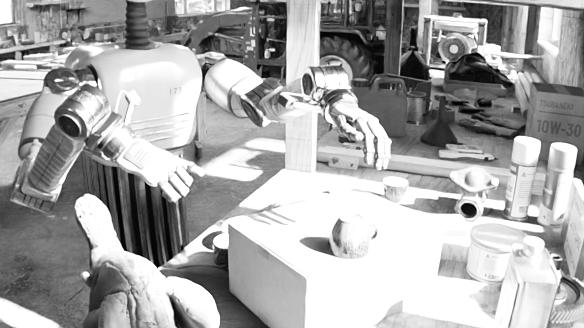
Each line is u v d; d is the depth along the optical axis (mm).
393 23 2786
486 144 1877
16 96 2906
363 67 6307
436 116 2213
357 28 6347
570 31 2639
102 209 629
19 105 2918
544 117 1660
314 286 713
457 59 3135
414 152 1761
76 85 1137
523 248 723
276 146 5307
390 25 2796
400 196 1312
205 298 588
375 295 804
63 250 3077
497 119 2173
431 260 874
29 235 3248
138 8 1231
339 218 760
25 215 3548
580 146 1638
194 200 3913
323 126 6124
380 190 1415
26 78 3515
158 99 1254
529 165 1176
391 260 803
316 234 826
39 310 2449
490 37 11632
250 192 4090
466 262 1029
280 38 7336
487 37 11658
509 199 1224
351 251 745
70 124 730
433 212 1274
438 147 1825
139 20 1241
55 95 1084
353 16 6168
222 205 3833
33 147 998
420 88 2295
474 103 2503
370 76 6335
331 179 1494
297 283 725
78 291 2648
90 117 733
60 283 2711
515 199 1210
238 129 5936
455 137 1856
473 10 11592
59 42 6913
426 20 3647
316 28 1407
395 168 1554
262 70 7472
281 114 1097
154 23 9677
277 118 1135
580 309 779
